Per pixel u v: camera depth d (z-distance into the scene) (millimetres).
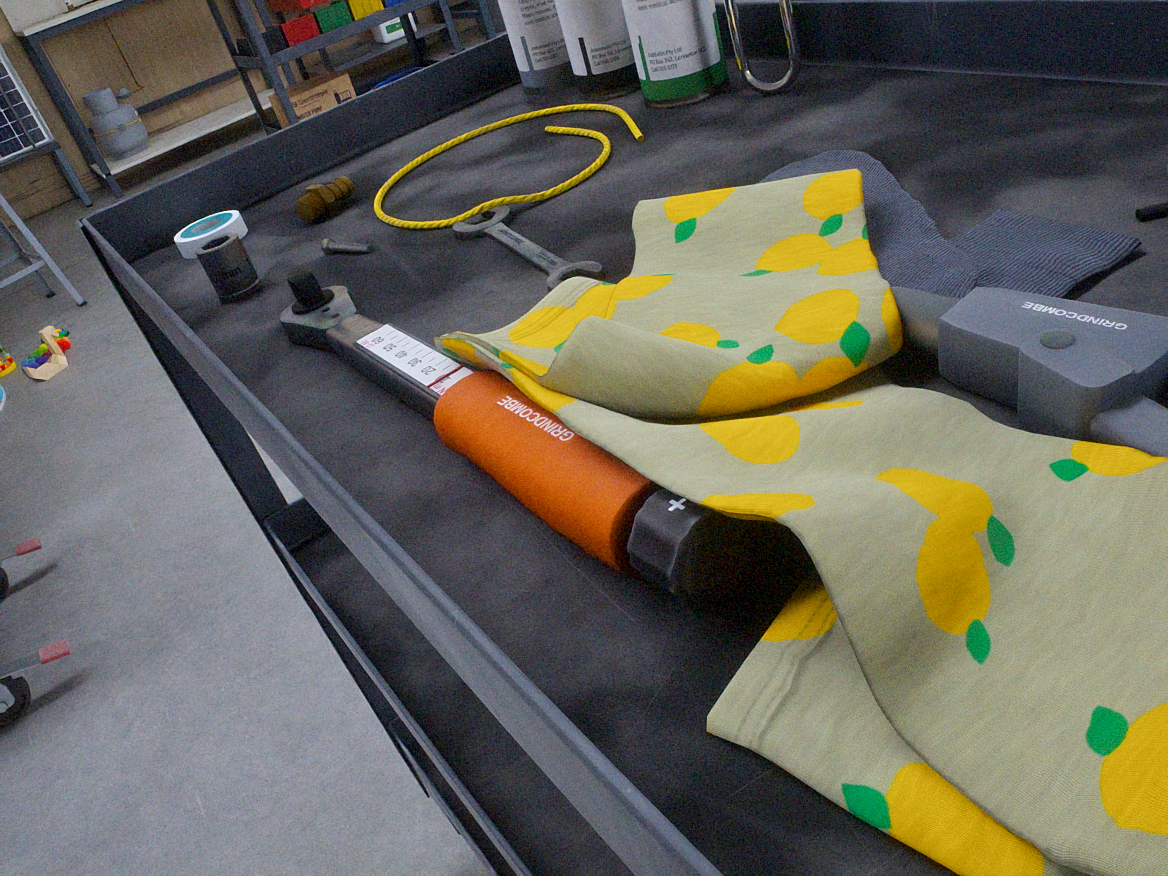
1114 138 454
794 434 293
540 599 297
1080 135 466
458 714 695
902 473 278
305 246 653
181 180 755
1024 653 223
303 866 1246
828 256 401
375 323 459
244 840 1307
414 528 346
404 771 1333
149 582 1900
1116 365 269
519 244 534
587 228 539
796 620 256
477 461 345
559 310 426
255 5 5058
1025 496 265
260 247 680
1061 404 277
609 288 427
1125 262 363
